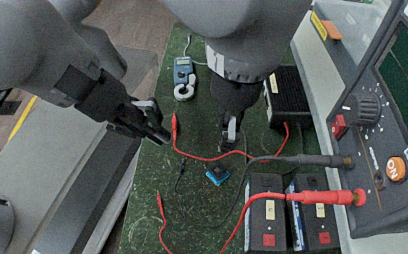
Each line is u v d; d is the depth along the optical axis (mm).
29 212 615
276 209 405
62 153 745
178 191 528
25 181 678
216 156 582
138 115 357
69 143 769
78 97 287
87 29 777
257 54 232
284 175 543
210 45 253
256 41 217
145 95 1743
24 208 622
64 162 723
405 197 112
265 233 380
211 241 458
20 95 1815
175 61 771
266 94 646
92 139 778
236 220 483
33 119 843
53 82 259
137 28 2351
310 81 280
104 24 2456
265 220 394
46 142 774
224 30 184
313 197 158
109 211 1069
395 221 113
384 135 138
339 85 275
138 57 1048
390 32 129
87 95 304
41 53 225
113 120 368
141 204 510
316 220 387
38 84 253
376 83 150
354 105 152
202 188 531
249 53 231
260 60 239
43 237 889
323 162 176
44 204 632
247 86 286
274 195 163
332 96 264
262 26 195
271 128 628
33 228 585
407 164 113
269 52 232
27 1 207
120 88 334
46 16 231
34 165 716
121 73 954
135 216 493
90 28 799
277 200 415
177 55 835
